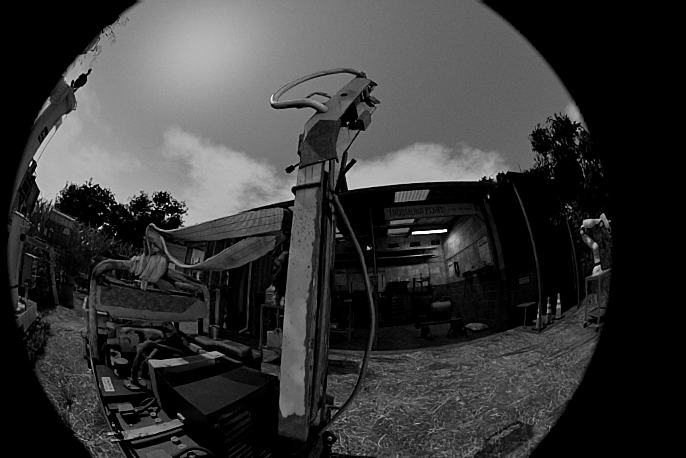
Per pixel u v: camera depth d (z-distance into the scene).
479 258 2.678
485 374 0.768
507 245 2.113
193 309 0.759
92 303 0.265
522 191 1.544
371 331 0.294
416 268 5.139
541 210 1.606
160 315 0.570
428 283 4.640
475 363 1.066
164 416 0.155
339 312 5.691
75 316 0.751
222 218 0.441
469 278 3.137
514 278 1.985
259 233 0.445
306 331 0.287
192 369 0.347
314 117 0.454
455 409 0.550
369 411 0.864
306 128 0.447
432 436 0.401
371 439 0.544
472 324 2.387
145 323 0.479
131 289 0.456
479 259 2.678
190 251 5.191
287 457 0.197
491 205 2.265
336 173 0.521
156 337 0.485
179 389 0.206
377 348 2.514
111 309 0.345
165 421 0.137
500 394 0.393
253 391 0.284
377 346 2.654
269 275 5.798
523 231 2.029
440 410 0.619
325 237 0.404
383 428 0.630
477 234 2.719
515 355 0.716
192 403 0.179
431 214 2.704
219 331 0.660
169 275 0.661
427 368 1.400
